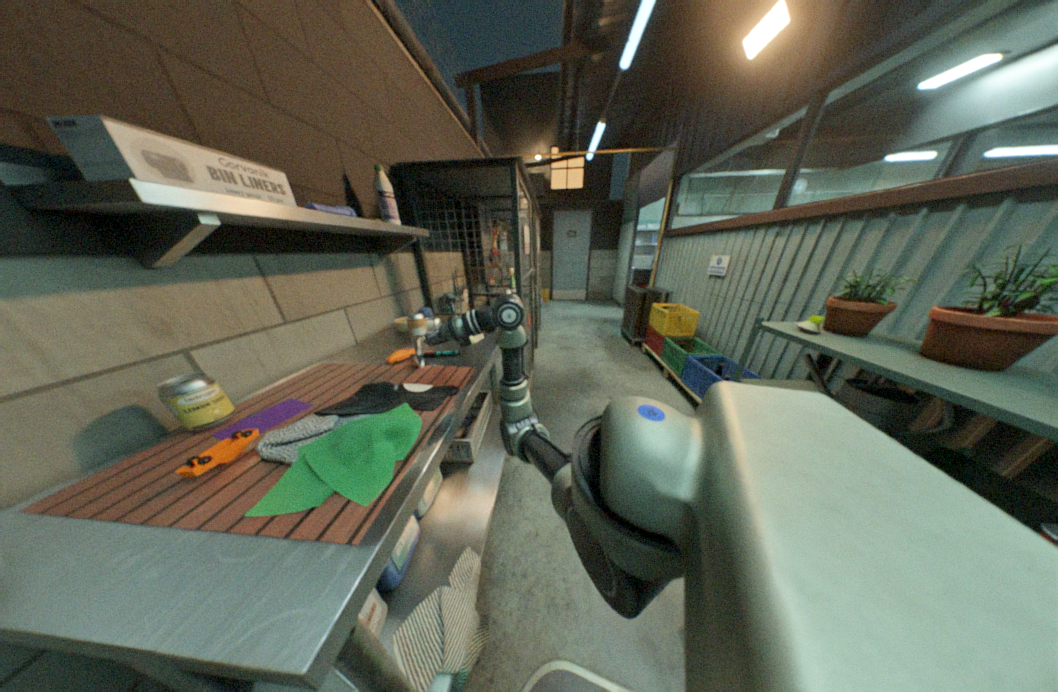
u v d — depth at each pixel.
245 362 0.580
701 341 2.087
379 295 1.025
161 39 0.450
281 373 0.658
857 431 0.161
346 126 0.851
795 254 1.359
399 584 0.685
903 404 0.742
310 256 0.732
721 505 0.129
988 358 0.629
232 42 0.548
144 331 0.436
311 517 0.304
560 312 4.520
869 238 1.046
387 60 1.052
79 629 0.216
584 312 4.488
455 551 0.759
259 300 0.606
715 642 0.096
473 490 0.952
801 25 1.368
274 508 0.314
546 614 0.764
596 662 0.674
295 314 0.691
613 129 3.765
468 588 0.667
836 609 0.082
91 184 0.313
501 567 0.880
